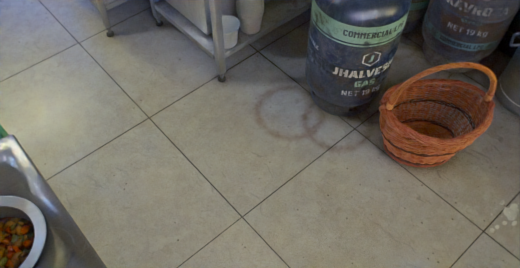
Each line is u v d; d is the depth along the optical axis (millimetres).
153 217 1669
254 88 2041
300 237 1625
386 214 1679
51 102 1989
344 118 1943
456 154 1836
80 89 2034
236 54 2168
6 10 2352
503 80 1966
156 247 1601
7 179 847
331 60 1681
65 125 1916
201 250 1595
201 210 1686
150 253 1588
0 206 814
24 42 2212
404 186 1748
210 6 1748
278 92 2028
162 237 1623
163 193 1727
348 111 1922
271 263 1569
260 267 1560
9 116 1943
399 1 1518
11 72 2094
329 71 1729
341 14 1518
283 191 1734
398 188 1743
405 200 1713
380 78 1767
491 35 1885
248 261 1573
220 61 1957
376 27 1522
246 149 1847
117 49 2185
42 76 2080
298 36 2243
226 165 1802
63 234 783
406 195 1726
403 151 1714
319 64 1747
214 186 1746
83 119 1935
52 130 1900
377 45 1591
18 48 2187
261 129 1907
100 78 2074
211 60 2144
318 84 1824
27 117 1940
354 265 1565
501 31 1900
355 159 1820
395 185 1751
